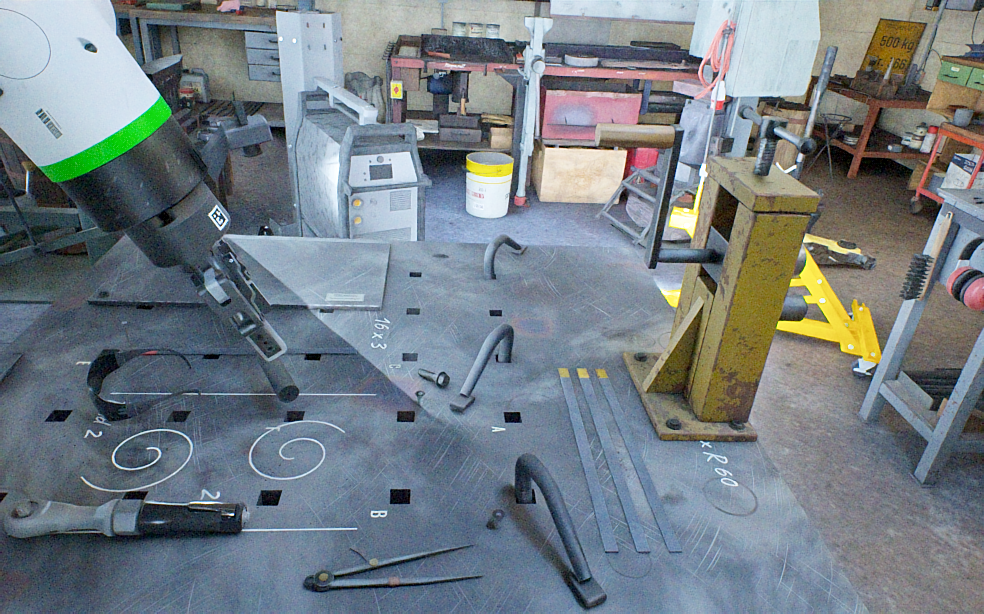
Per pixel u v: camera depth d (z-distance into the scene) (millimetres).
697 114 3601
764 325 930
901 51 5486
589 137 4247
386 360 1124
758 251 875
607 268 1507
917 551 1905
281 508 827
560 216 4091
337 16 2831
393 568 759
